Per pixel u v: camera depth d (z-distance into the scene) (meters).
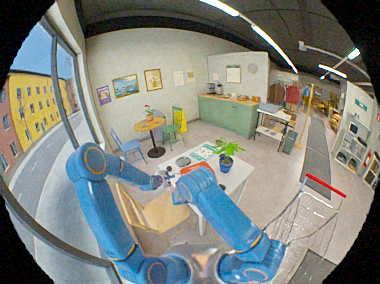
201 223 0.833
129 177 0.344
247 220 0.234
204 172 0.332
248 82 2.604
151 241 1.044
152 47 2.255
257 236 0.193
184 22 2.276
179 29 2.337
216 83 3.502
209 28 2.763
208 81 3.716
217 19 2.189
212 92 3.547
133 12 1.346
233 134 3.040
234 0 1.073
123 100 2.458
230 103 2.759
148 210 1.010
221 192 0.296
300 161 1.791
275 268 0.110
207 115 3.661
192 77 3.304
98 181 0.209
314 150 1.950
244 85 2.743
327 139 2.199
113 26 1.413
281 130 2.575
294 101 2.795
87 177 0.178
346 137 1.067
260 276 0.117
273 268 0.111
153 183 0.467
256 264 0.143
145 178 0.432
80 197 0.170
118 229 0.188
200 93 3.731
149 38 2.085
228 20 2.168
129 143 2.219
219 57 2.919
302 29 1.042
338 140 1.341
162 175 0.602
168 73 2.834
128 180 0.344
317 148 1.973
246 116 2.531
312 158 1.745
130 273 0.141
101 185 0.209
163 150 2.658
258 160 2.075
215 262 0.272
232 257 0.247
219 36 3.114
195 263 0.287
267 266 0.122
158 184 0.518
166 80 2.894
